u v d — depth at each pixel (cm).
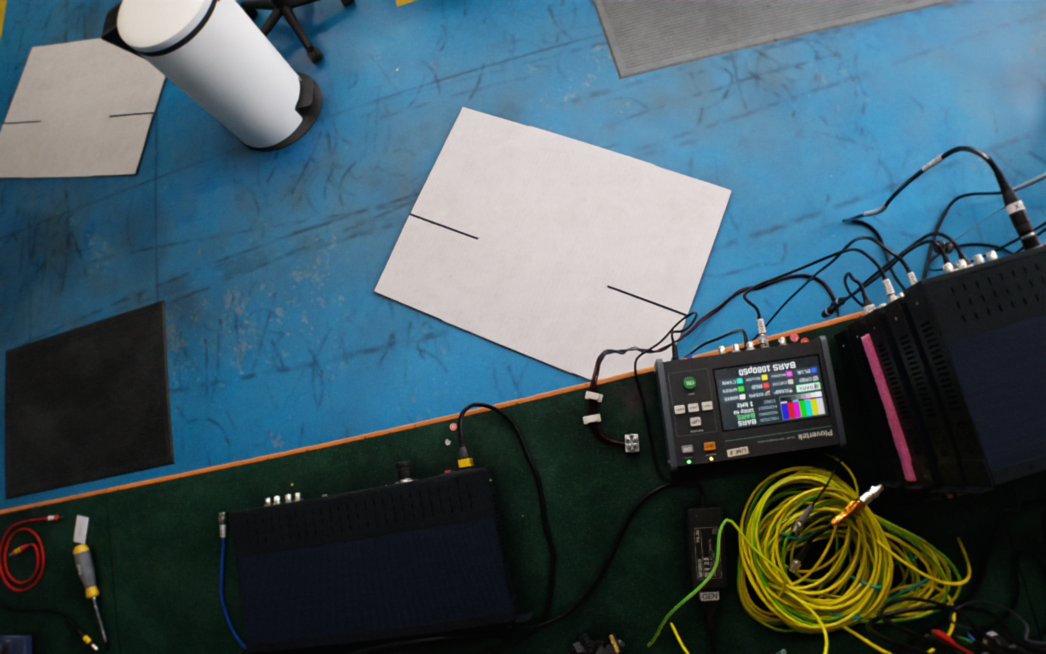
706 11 183.3
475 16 197.5
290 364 178.4
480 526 84.7
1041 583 74.7
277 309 183.5
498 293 171.9
